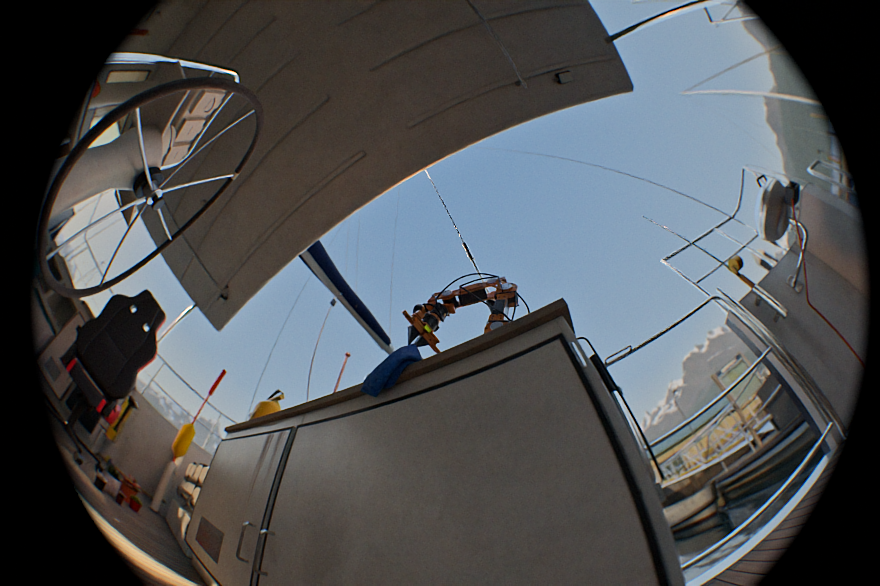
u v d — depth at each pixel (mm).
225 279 1922
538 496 251
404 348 685
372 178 1637
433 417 452
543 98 1337
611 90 1230
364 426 512
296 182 1582
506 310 883
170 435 1261
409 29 1018
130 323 669
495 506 265
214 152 1283
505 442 344
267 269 1952
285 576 211
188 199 1442
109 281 305
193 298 2043
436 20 983
